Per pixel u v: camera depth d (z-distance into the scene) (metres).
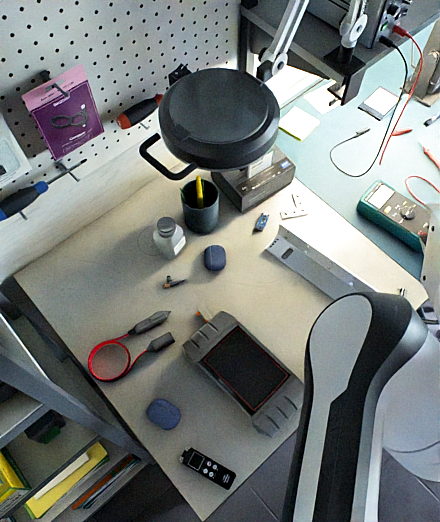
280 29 0.621
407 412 0.356
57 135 0.748
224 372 0.868
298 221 1.060
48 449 0.933
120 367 0.907
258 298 0.974
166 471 0.825
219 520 1.584
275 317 0.956
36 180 0.835
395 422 0.362
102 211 1.063
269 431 0.823
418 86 1.195
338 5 0.827
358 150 1.151
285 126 1.172
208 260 0.988
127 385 0.892
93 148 0.878
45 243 1.003
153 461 1.594
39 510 1.134
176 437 0.850
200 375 0.901
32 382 0.591
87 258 1.013
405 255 1.021
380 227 1.052
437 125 1.190
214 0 0.833
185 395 0.884
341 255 1.022
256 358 0.880
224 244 1.032
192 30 0.846
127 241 1.033
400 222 1.013
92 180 0.968
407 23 0.882
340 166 1.129
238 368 0.871
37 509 1.135
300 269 1.000
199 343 0.890
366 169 1.125
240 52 0.996
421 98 1.212
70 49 0.703
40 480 0.908
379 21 0.791
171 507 1.600
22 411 0.656
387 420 0.363
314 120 1.181
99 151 0.894
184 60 0.884
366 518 0.285
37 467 0.918
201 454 0.828
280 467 1.660
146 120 0.925
